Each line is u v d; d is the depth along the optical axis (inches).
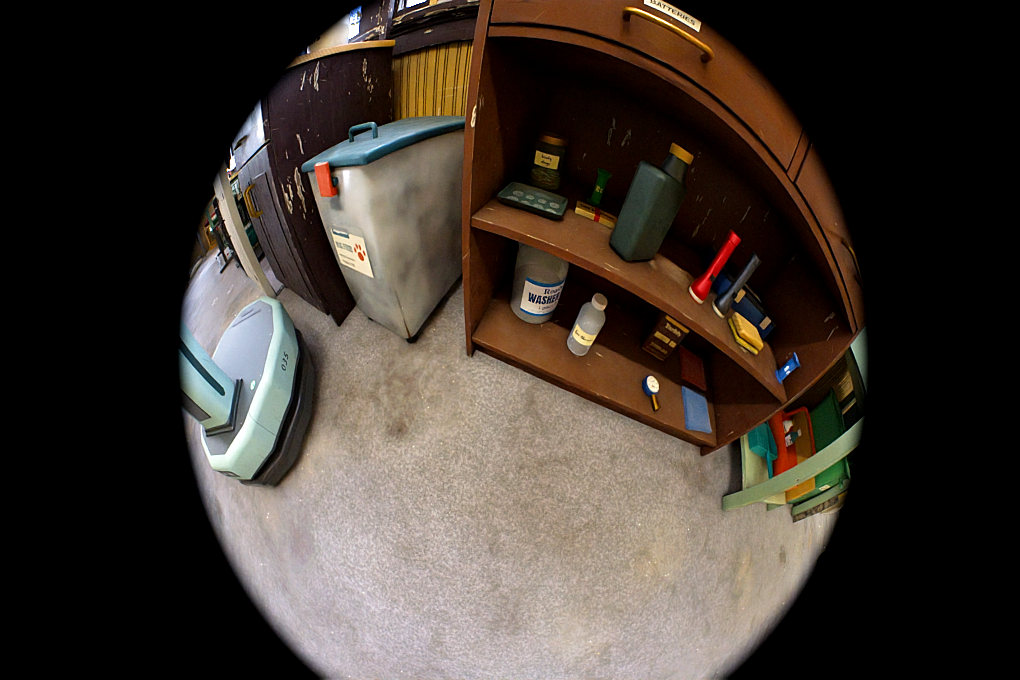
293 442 15.06
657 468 24.02
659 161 16.76
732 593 13.69
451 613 13.54
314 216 15.39
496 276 25.97
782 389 13.05
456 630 12.61
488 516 19.27
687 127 11.48
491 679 9.77
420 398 23.80
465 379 25.94
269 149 5.64
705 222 18.62
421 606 13.22
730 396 22.89
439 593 14.41
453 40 11.15
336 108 10.12
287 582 8.05
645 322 31.10
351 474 17.93
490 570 16.60
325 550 12.80
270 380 11.72
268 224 12.71
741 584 14.12
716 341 13.50
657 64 4.23
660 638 12.29
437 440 22.00
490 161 13.21
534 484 21.55
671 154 9.64
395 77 14.99
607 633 13.53
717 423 24.11
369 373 23.83
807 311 10.43
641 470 23.70
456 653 11.08
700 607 13.77
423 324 28.59
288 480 14.62
